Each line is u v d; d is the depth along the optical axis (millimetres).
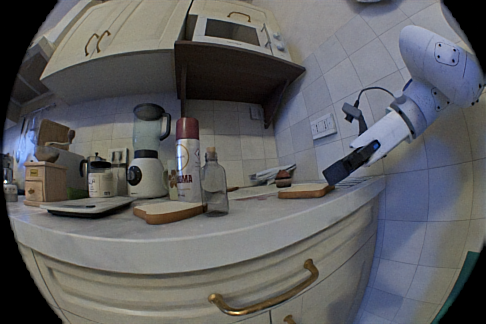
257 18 643
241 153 821
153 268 93
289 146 789
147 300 97
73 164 292
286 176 493
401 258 216
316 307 196
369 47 289
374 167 360
